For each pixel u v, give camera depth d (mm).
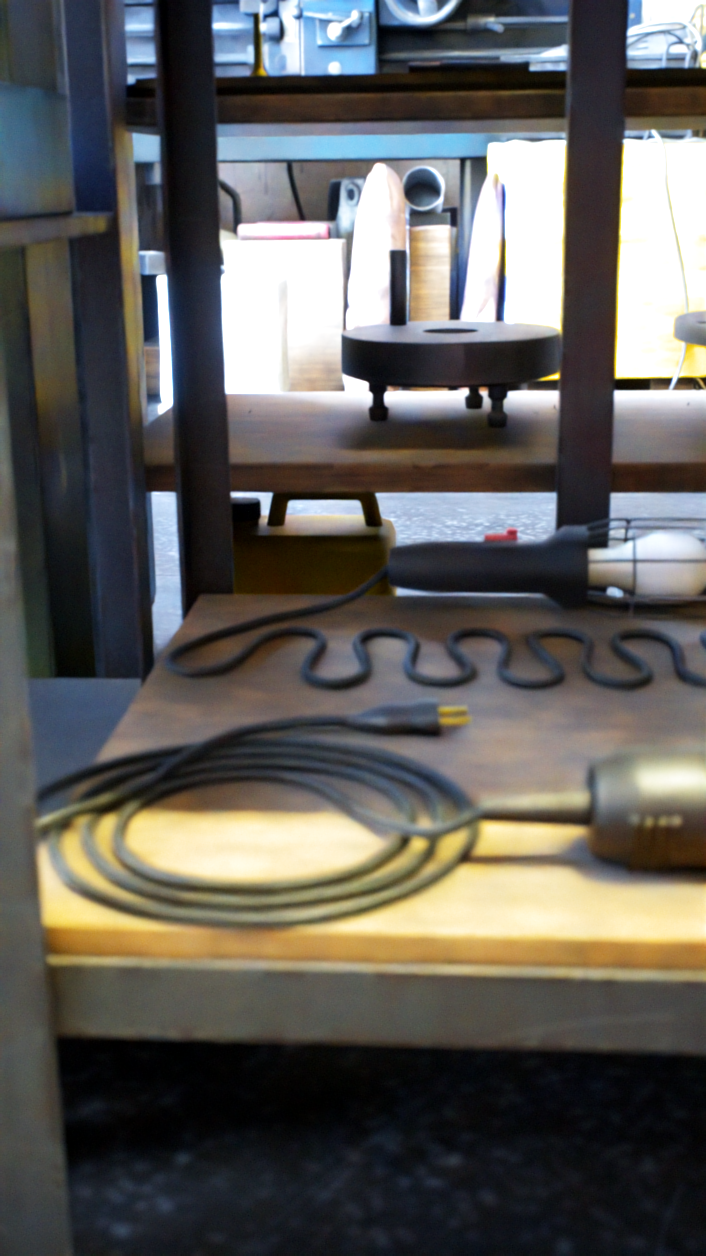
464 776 792
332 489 1202
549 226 2957
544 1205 753
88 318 1098
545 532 2155
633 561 1038
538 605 1102
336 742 824
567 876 678
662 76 1130
